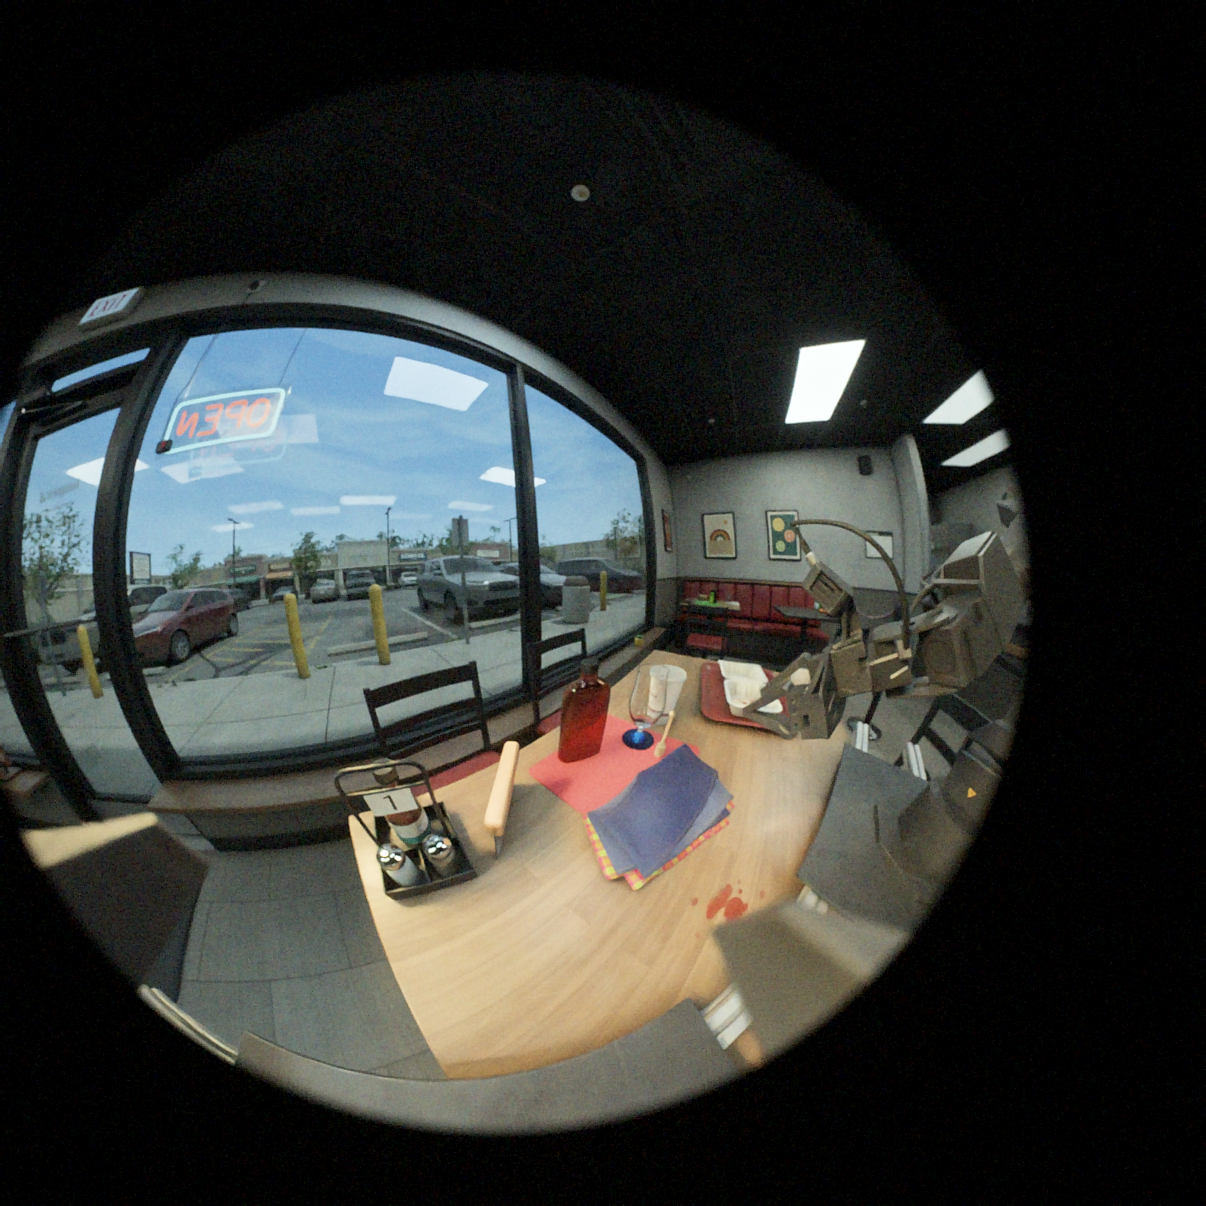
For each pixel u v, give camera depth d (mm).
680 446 2002
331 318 345
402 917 82
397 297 428
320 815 491
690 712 424
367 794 148
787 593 1401
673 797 202
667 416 1516
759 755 201
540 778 334
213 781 239
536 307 642
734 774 200
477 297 568
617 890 107
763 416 834
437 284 444
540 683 1158
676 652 2474
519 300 595
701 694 482
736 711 333
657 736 378
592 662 353
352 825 202
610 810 223
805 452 797
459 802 287
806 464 845
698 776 221
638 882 104
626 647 1742
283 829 371
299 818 432
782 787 111
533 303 612
